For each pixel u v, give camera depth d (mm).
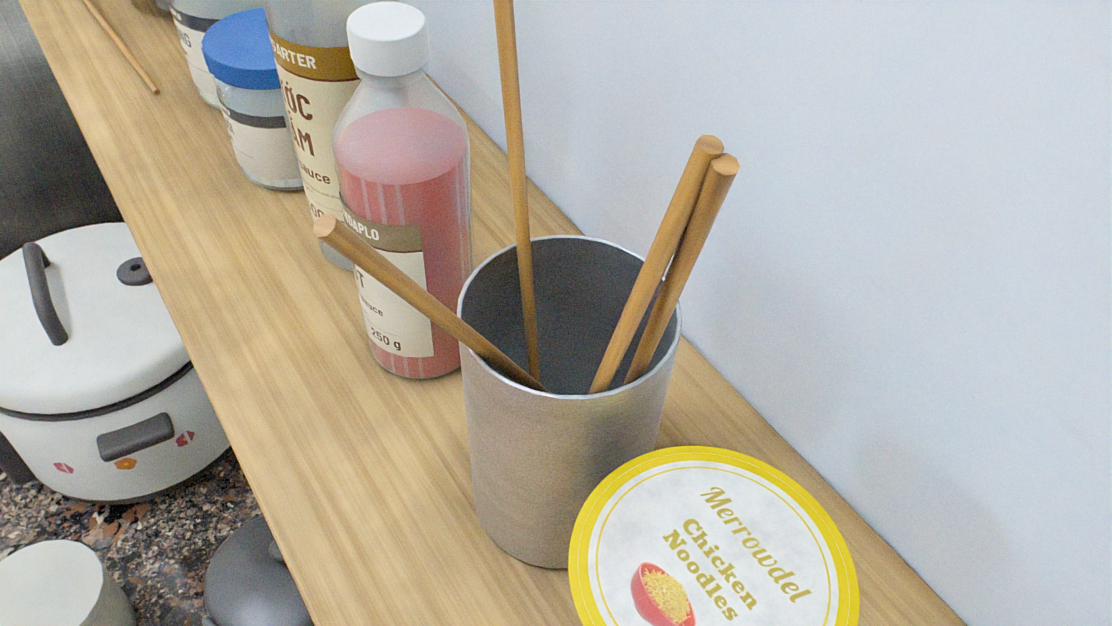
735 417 448
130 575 949
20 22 1017
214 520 998
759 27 349
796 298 394
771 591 271
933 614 379
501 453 329
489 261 334
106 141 585
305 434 430
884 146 318
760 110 367
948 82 286
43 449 893
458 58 610
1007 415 318
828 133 339
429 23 630
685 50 394
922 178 309
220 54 498
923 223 317
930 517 375
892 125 312
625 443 321
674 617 264
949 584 381
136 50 665
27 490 1016
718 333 461
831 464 420
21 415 849
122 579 946
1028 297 292
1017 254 289
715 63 380
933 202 309
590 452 315
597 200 518
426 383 455
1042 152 268
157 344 875
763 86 360
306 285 501
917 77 295
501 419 311
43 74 1066
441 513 402
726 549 280
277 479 411
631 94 444
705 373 468
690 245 233
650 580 272
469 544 392
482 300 343
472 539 394
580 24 460
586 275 359
